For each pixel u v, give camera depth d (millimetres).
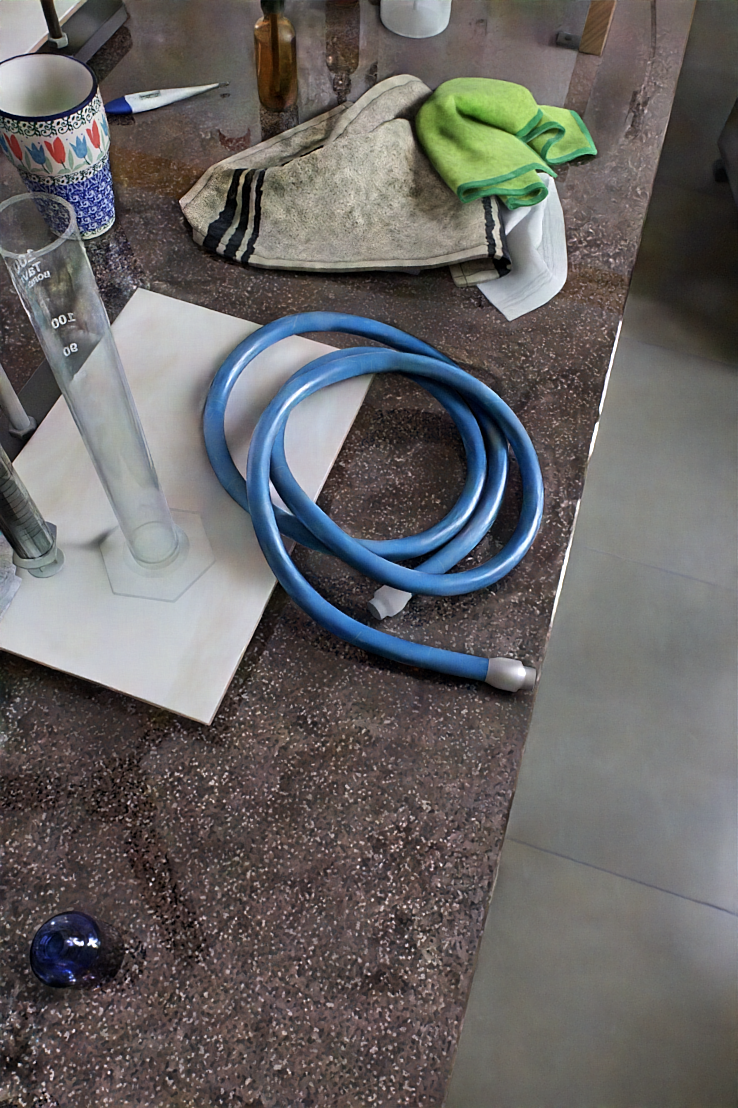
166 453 559
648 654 1524
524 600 551
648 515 1677
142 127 776
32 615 496
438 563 542
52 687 504
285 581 506
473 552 567
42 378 594
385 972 437
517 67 856
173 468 553
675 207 2159
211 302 670
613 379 1854
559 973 1255
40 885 449
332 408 586
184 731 495
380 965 439
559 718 1454
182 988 429
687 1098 1186
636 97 840
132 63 824
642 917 1300
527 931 1281
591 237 733
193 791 478
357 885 457
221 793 478
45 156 616
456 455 607
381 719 505
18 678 506
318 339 657
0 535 505
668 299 1989
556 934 1282
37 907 444
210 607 504
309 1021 424
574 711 1462
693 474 1734
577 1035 1216
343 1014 427
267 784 482
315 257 695
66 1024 418
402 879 460
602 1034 1219
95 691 504
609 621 1554
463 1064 1191
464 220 693
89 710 498
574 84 846
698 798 1397
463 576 530
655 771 1416
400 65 847
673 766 1422
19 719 494
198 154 761
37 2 815
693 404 1829
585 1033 1218
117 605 502
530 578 559
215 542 527
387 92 761
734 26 2601
